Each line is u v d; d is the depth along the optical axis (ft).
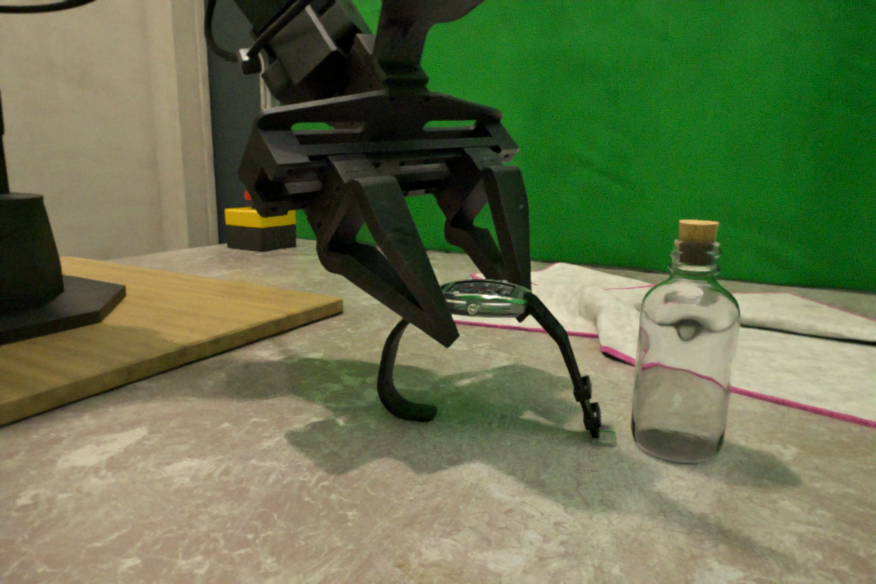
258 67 1.034
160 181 6.470
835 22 1.920
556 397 1.069
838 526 0.699
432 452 0.860
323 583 0.591
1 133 1.417
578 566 0.622
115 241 6.127
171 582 0.589
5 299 1.281
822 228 2.045
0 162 1.418
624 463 0.838
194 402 1.020
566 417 0.986
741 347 1.332
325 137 0.922
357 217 0.906
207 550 0.637
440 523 0.692
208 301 1.553
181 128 6.111
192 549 0.638
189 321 1.362
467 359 1.265
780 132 2.041
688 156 2.217
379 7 2.694
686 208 2.251
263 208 0.871
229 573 0.603
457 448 0.873
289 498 0.737
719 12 2.084
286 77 0.997
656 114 2.260
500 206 0.981
